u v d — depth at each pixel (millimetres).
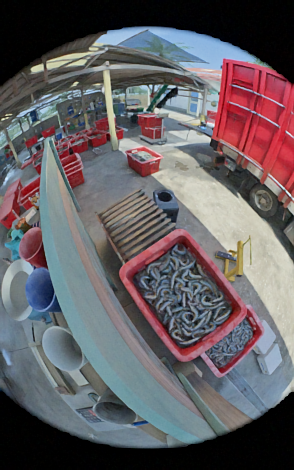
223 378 773
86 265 362
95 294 278
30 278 208
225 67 507
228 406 156
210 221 1801
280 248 1562
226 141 1584
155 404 86
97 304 245
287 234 1394
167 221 1181
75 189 2178
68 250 254
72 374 344
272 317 1064
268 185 1433
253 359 822
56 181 451
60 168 708
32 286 212
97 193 2088
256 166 1462
